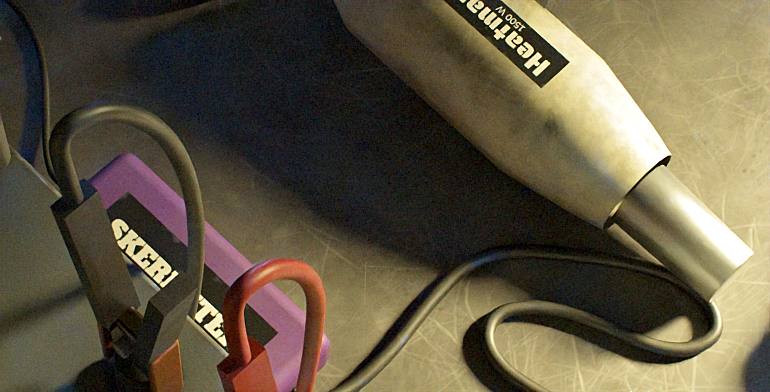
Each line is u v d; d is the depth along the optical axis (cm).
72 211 57.3
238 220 101.7
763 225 102.7
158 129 58.5
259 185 102.5
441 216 102.2
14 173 69.0
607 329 99.4
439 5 99.6
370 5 101.0
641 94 105.6
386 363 98.3
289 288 100.3
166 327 58.2
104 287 60.7
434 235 101.8
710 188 103.5
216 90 104.7
